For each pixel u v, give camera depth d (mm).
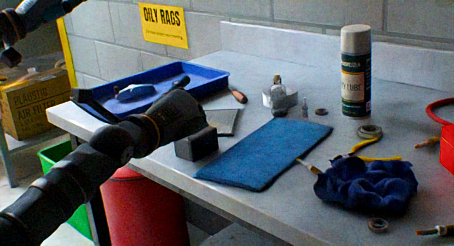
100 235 1654
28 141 3095
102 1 2478
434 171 977
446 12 1286
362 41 1157
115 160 717
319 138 1140
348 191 894
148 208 2137
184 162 1114
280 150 1098
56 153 2716
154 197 2131
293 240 875
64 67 3537
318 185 914
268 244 1964
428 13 1320
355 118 1226
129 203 2122
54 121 1490
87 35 2695
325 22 1563
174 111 834
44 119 3186
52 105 3200
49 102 3183
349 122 1217
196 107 857
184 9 2042
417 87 1376
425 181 949
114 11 2427
